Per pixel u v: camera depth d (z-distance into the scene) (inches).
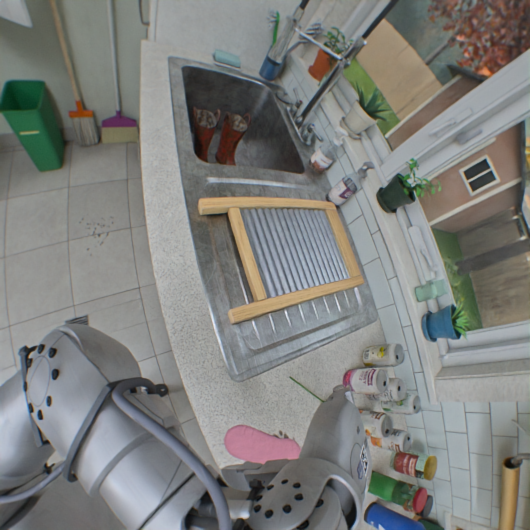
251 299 18.65
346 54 15.62
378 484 20.50
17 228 23.38
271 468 5.94
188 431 42.05
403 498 18.55
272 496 3.42
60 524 4.10
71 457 2.33
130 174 40.08
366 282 27.88
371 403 25.06
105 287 35.87
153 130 14.37
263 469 5.98
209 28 15.35
